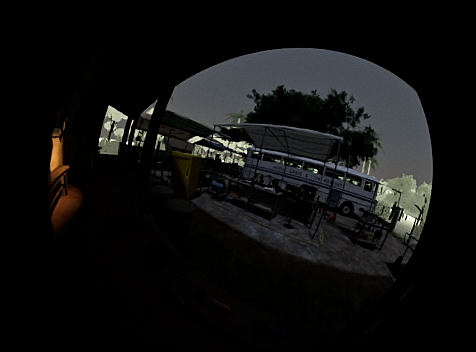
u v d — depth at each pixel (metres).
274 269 1.479
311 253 1.967
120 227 0.806
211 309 0.472
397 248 1.372
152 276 0.543
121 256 0.518
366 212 3.781
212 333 0.278
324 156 5.062
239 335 0.294
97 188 1.101
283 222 3.441
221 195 4.270
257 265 1.529
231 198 4.720
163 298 0.402
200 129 5.485
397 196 6.047
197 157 3.406
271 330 0.321
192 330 0.259
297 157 7.314
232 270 1.341
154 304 0.327
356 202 5.237
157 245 0.685
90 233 0.409
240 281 1.172
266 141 6.077
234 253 1.715
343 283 1.015
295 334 0.269
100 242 0.448
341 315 0.435
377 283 0.625
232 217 3.060
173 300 0.436
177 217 1.366
